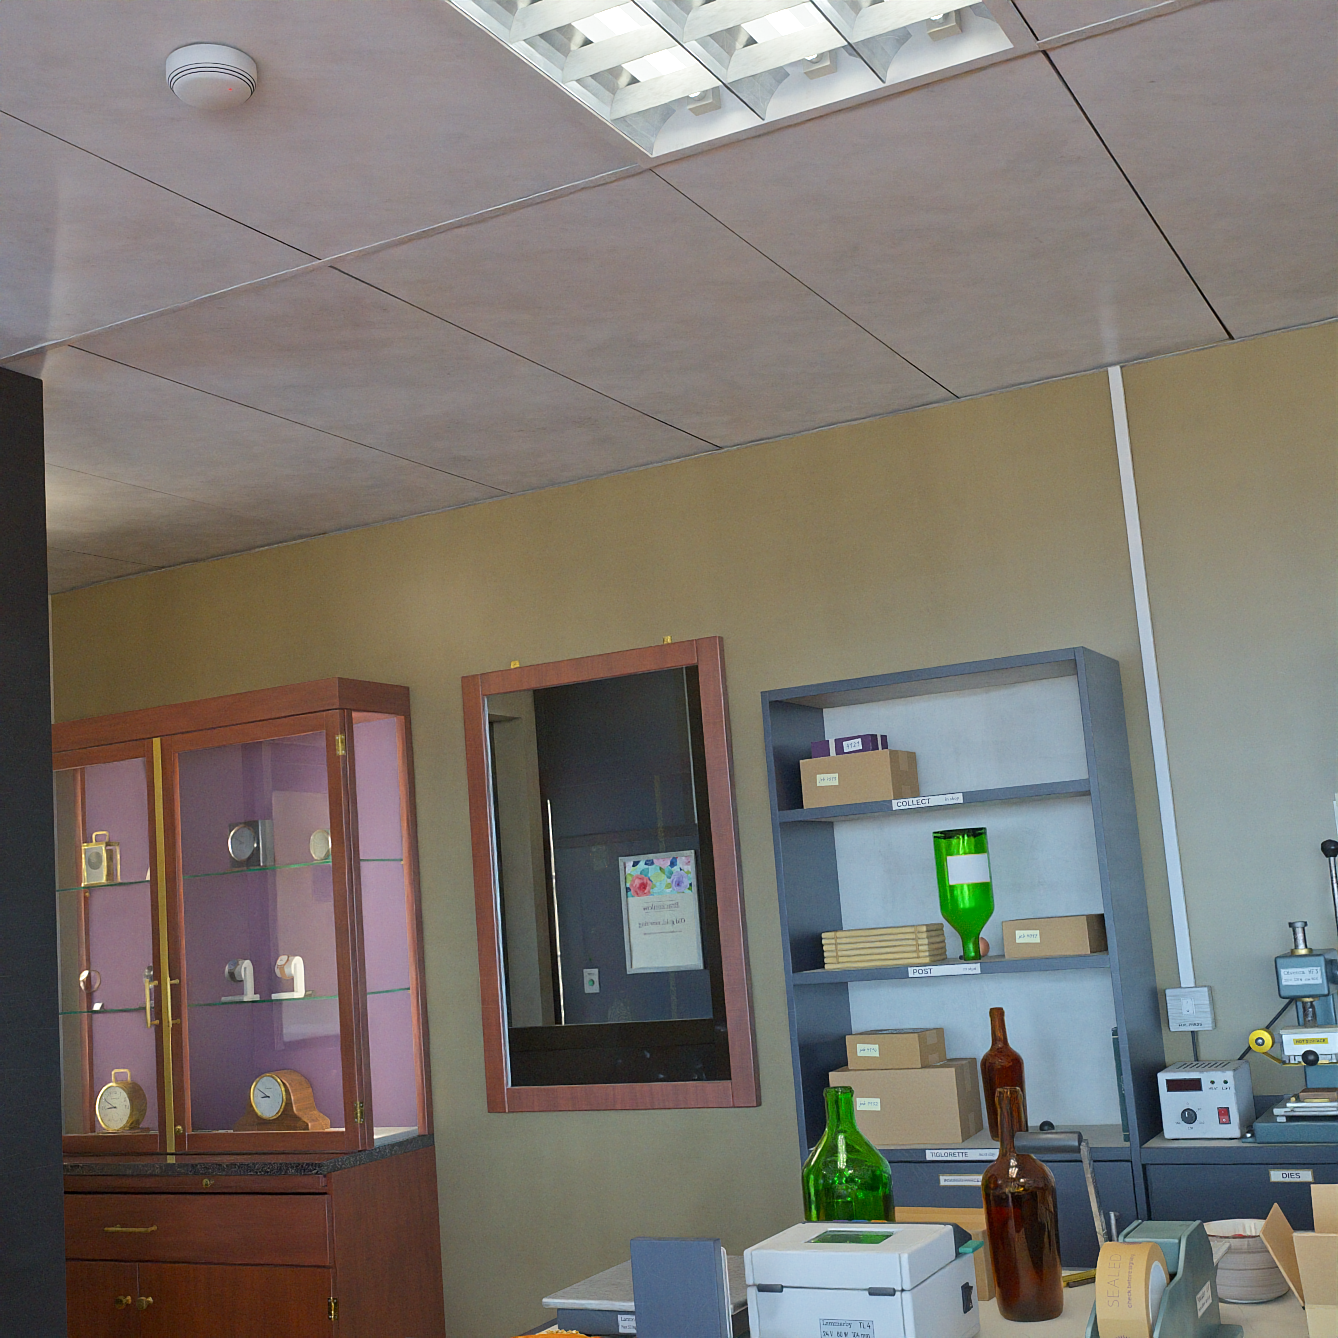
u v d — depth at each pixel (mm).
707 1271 1754
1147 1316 1603
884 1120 3501
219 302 2931
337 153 2407
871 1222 1953
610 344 3296
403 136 2372
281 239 2689
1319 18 2245
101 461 3805
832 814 3556
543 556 4336
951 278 3086
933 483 3869
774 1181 3892
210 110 2255
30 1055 2990
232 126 2304
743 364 3480
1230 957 3479
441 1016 4351
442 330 3149
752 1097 3903
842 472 3976
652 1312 1779
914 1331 1759
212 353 3175
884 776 3582
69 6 1983
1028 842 3669
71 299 2864
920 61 2319
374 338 3162
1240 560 3542
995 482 3802
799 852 3686
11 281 2767
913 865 3783
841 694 3676
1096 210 2828
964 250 2956
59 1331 2965
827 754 3692
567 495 4320
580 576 4280
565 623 4287
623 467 4216
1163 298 3287
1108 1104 3541
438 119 2331
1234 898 3486
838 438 3988
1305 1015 3203
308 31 2080
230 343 3130
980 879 3475
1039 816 3663
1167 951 3538
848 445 3975
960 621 3810
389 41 2119
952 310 3256
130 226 2594
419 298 2982
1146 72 2360
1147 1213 3193
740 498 4092
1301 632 3473
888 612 3891
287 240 2695
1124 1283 1619
